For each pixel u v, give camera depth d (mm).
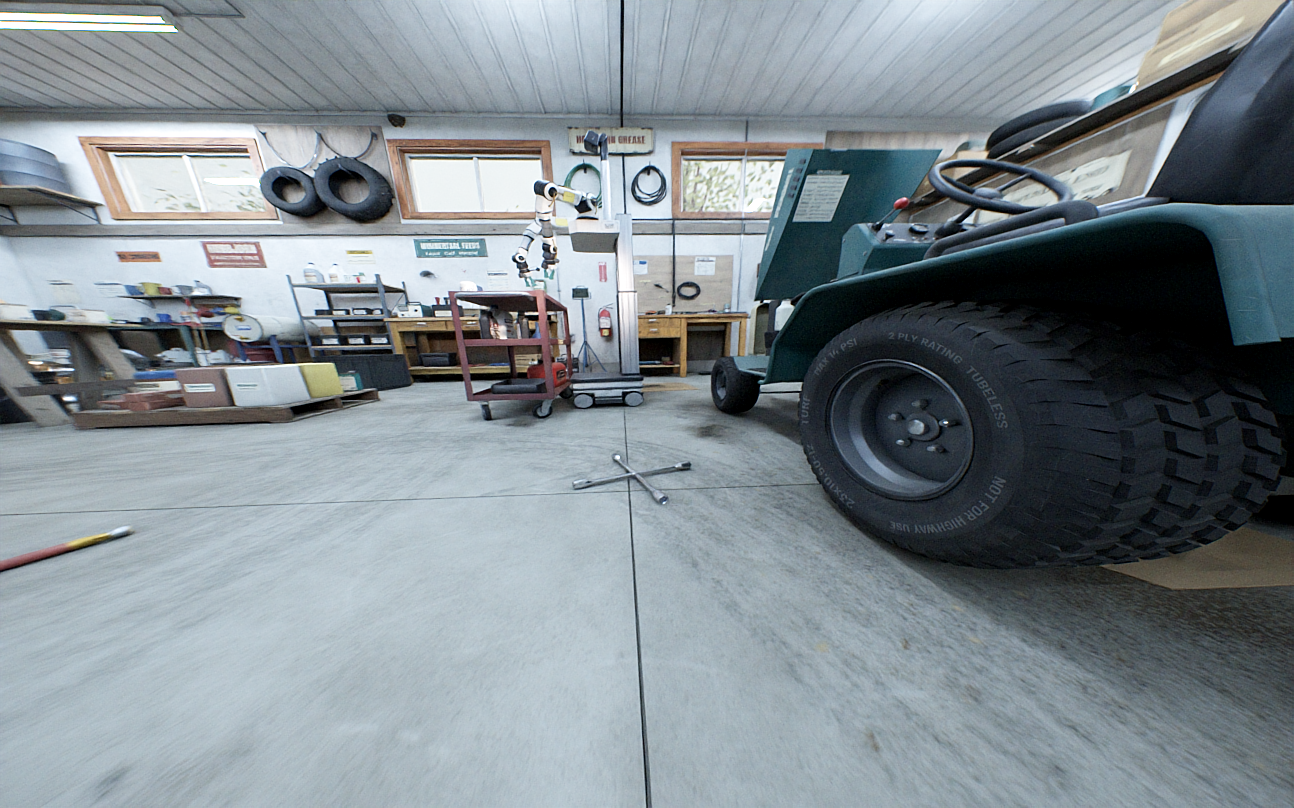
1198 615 461
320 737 336
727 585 535
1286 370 412
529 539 672
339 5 2370
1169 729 329
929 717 343
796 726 338
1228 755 308
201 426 1742
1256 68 417
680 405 2081
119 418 1710
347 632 459
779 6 2435
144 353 3968
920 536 520
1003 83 3214
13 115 3304
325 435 1513
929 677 384
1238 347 443
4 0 2293
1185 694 361
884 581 537
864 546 629
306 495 894
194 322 3535
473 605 503
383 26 2531
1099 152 2407
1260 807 274
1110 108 2250
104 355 2078
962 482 471
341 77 2999
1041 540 386
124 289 3775
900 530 557
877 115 3640
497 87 3148
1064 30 2667
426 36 2618
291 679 395
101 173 3455
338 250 3778
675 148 3650
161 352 3975
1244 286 227
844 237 1108
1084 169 2484
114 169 3534
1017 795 284
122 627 475
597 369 4281
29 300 3709
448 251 3834
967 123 3741
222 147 3462
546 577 561
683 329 3628
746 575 557
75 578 580
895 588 522
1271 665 390
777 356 955
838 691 370
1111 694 362
